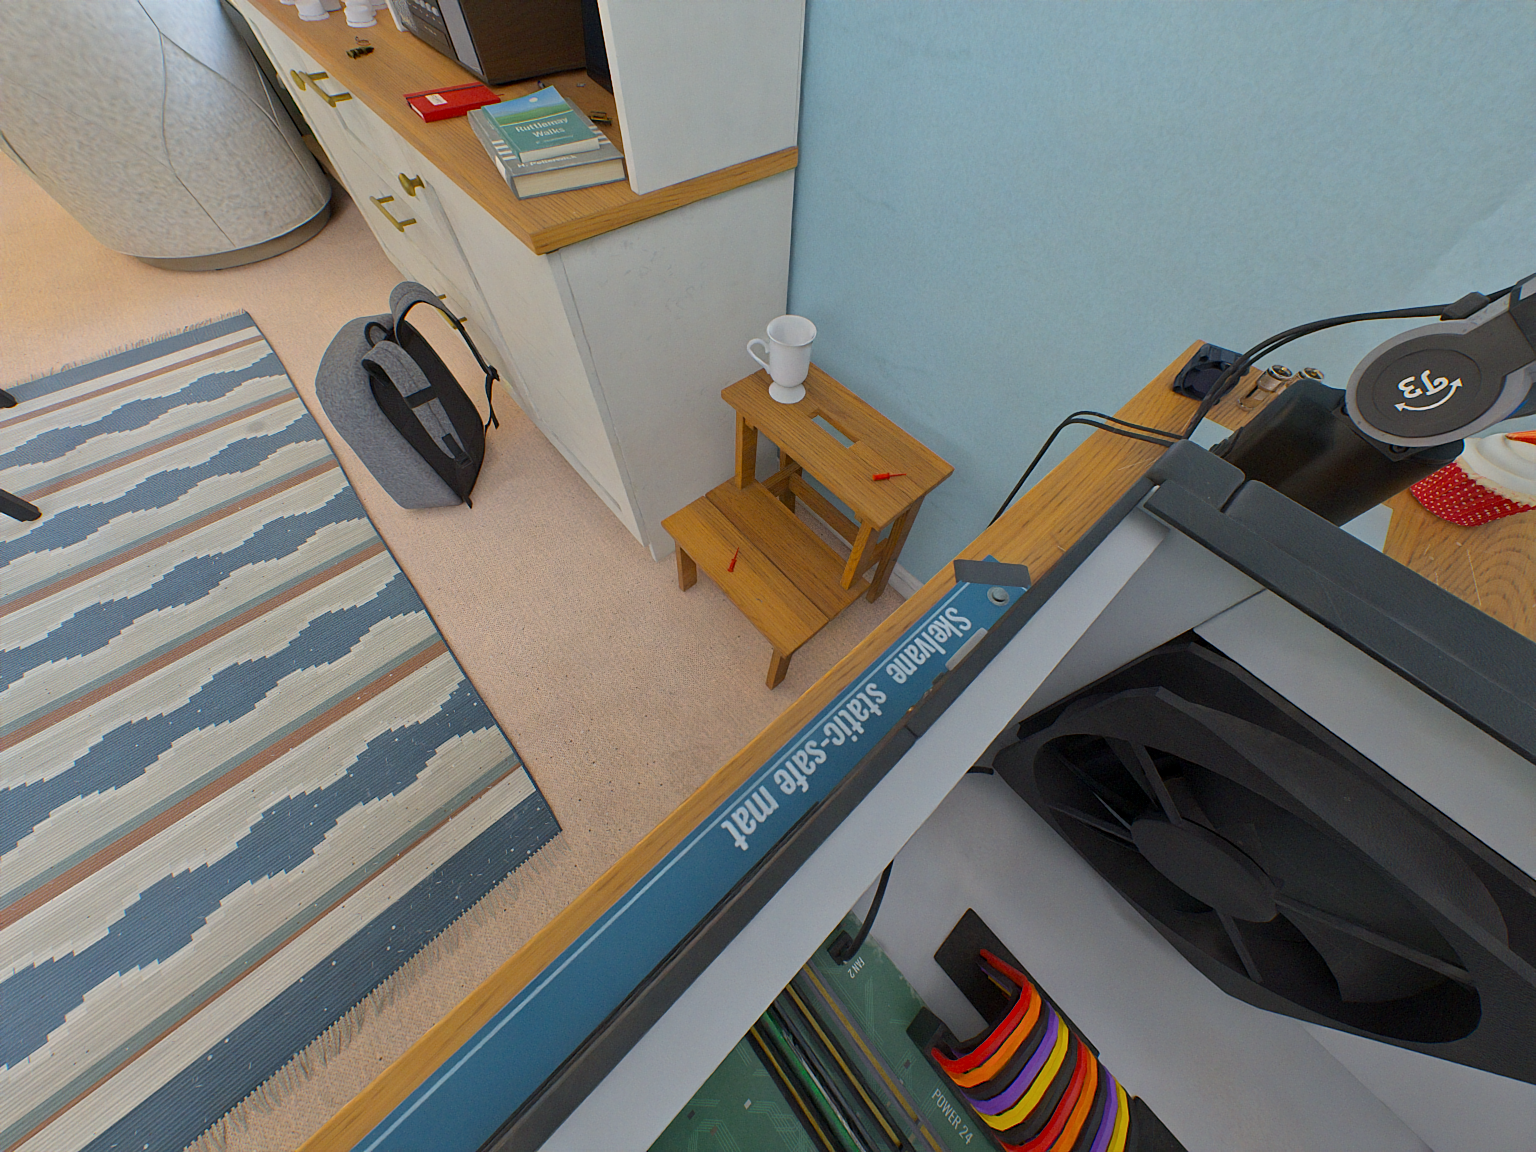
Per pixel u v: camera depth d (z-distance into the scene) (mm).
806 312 986
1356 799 129
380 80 820
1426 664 110
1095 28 476
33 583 1174
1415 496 414
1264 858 156
